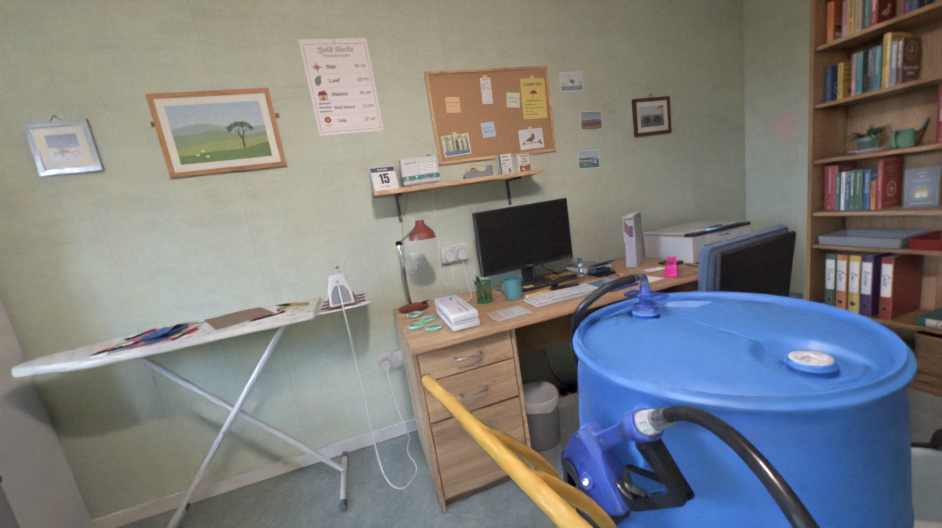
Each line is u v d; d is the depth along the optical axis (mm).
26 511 1403
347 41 1755
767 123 2458
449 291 2081
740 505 509
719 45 2437
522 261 1939
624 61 2234
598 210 2315
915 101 1798
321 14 1711
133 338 1491
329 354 1923
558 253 2013
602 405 647
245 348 1796
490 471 1552
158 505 1755
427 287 2038
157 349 1330
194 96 1591
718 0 2388
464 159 1994
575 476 627
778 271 1224
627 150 2323
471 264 2101
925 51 1737
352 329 1943
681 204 2513
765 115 2460
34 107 1451
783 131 2379
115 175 1556
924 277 1889
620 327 767
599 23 2150
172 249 1652
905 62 1685
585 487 604
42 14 1423
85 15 1462
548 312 1502
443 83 1913
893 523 506
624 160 2326
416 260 1988
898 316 1865
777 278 1229
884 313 1857
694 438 525
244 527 1600
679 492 466
